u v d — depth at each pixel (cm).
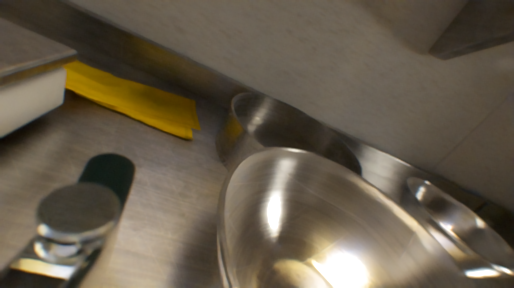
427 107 57.1
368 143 60.7
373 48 49.8
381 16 46.8
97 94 33.4
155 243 21.9
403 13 46.7
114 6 44.4
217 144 38.8
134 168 12.2
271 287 23.7
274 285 24.0
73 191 8.4
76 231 7.4
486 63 52.3
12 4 41.6
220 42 48.2
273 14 46.0
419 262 26.1
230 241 21.7
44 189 21.2
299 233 29.4
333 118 57.6
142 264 20.0
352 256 29.1
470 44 42.0
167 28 46.5
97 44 45.3
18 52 21.2
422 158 64.7
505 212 73.2
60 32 44.1
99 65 42.3
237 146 33.9
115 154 12.3
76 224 7.6
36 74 21.8
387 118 58.2
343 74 52.3
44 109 25.5
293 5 45.3
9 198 19.4
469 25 43.6
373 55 50.5
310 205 30.5
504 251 41.7
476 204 71.0
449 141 62.2
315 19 46.7
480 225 46.5
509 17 37.5
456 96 55.9
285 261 27.0
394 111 57.3
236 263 21.8
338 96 54.9
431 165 66.0
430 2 45.9
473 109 57.8
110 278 18.2
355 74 52.4
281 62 50.6
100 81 37.4
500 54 51.4
